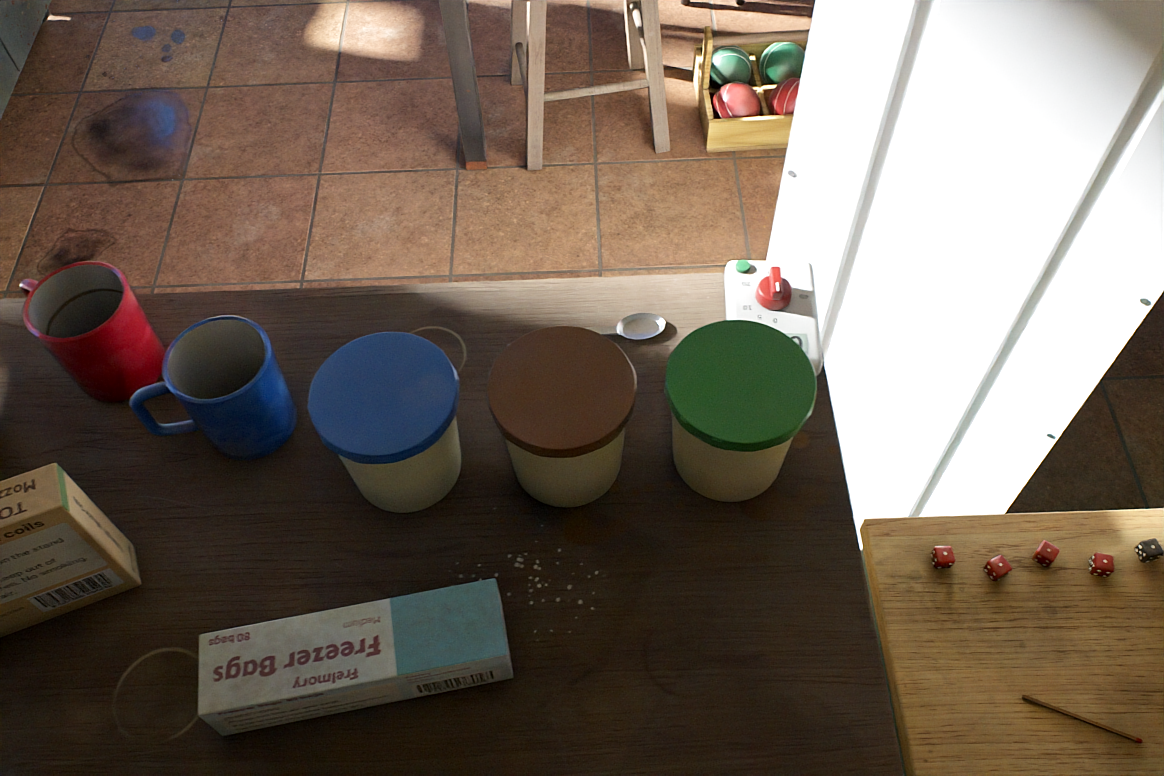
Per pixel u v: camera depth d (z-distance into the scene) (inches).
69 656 28.47
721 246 82.57
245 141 91.29
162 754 26.90
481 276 81.65
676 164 87.90
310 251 83.75
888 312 45.55
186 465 31.78
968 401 47.29
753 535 29.83
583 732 26.86
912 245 41.82
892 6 34.24
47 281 31.47
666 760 26.39
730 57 88.62
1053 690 32.88
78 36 100.42
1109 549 35.51
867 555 36.13
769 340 28.48
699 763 26.32
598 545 29.82
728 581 29.06
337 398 27.88
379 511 30.67
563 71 95.15
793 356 28.15
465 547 29.92
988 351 44.17
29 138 92.43
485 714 27.20
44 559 26.74
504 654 26.07
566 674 27.73
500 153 89.36
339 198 86.98
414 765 26.53
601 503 30.58
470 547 29.92
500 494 30.86
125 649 28.53
